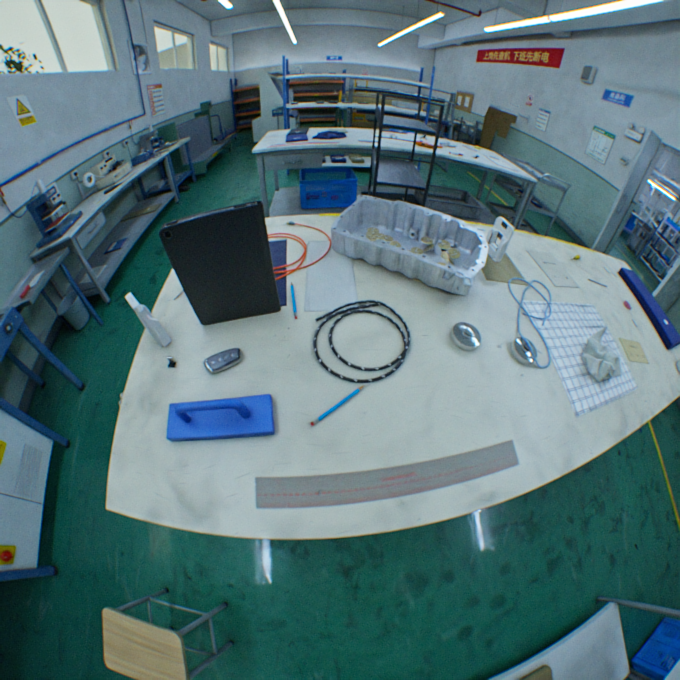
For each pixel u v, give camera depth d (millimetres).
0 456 467
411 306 612
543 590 696
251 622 684
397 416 456
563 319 624
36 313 1242
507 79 2826
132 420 414
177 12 1480
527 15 1120
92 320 1645
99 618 456
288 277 656
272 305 564
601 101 1340
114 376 1367
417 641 640
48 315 1405
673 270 964
